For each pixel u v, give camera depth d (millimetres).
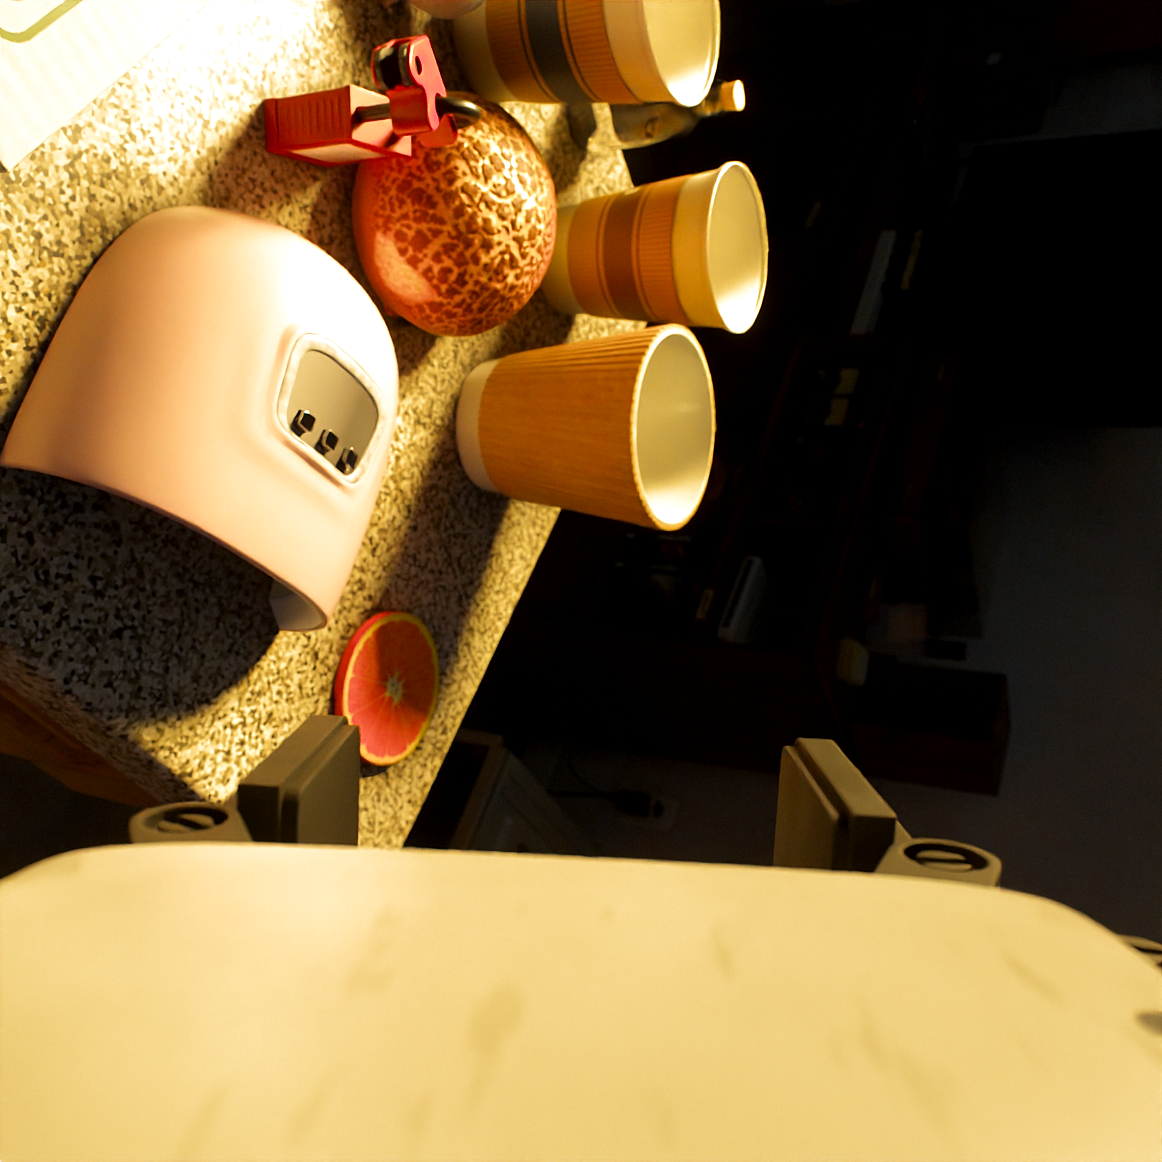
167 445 373
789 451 2107
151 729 436
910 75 2901
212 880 91
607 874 97
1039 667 2194
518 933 79
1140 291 2370
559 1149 52
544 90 563
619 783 2361
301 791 138
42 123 327
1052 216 2607
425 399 570
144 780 460
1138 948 115
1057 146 2755
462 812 1837
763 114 2779
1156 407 2173
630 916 84
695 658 1890
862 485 1920
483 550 628
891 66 2900
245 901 85
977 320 2484
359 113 441
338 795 159
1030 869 1965
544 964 73
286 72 469
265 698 489
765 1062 62
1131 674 2120
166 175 420
